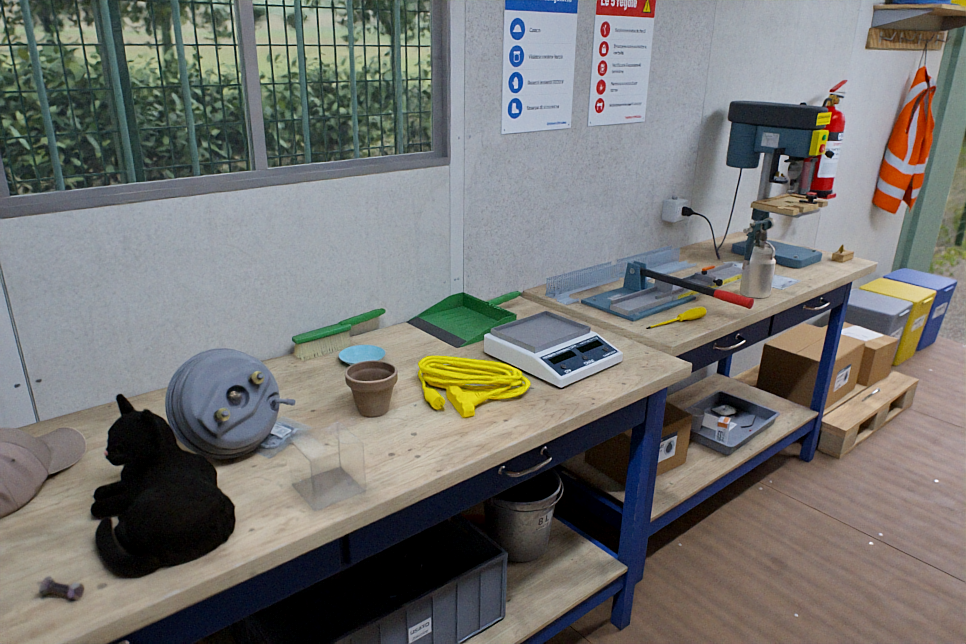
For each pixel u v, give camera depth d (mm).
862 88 3514
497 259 2249
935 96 4135
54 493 1273
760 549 2514
